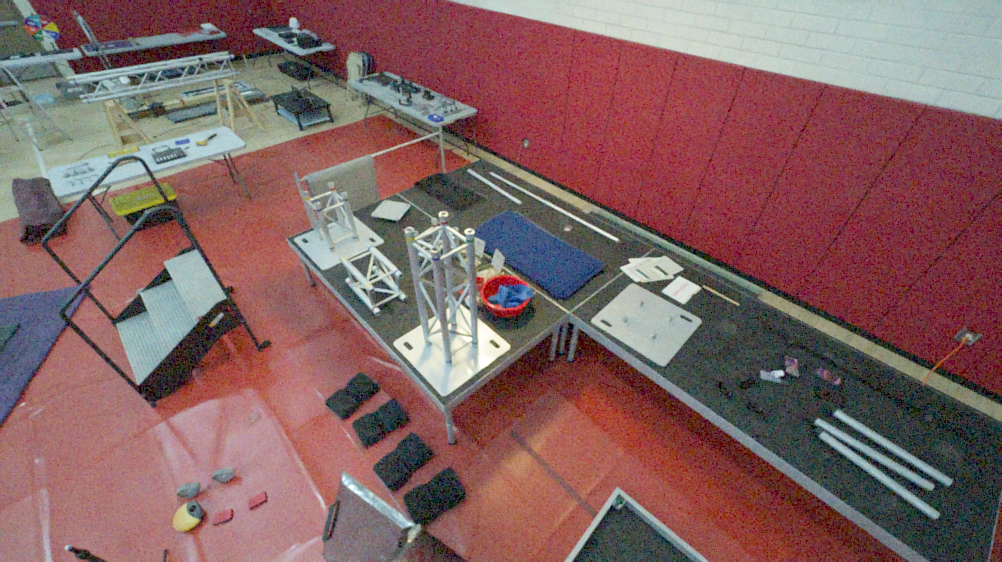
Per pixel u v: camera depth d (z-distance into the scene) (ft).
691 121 13.448
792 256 13.086
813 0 10.256
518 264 11.973
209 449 10.162
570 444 10.282
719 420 8.699
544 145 18.574
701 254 15.530
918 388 9.190
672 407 11.046
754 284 14.567
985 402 11.244
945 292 10.810
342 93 28.386
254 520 9.019
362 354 12.266
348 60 25.772
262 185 19.360
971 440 8.329
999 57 8.660
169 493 9.424
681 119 13.651
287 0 30.626
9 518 9.067
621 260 12.350
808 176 11.806
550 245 12.646
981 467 7.942
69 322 8.802
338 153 21.810
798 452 8.111
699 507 9.249
